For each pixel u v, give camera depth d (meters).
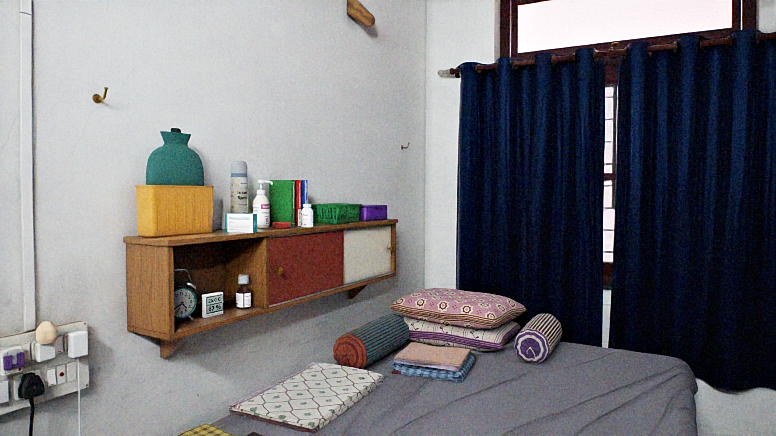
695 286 2.489
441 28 3.185
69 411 1.367
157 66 1.583
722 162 2.394
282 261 1.818
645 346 2.600
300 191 1.995
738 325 2.326
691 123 2.403
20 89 1.241
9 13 1.220
